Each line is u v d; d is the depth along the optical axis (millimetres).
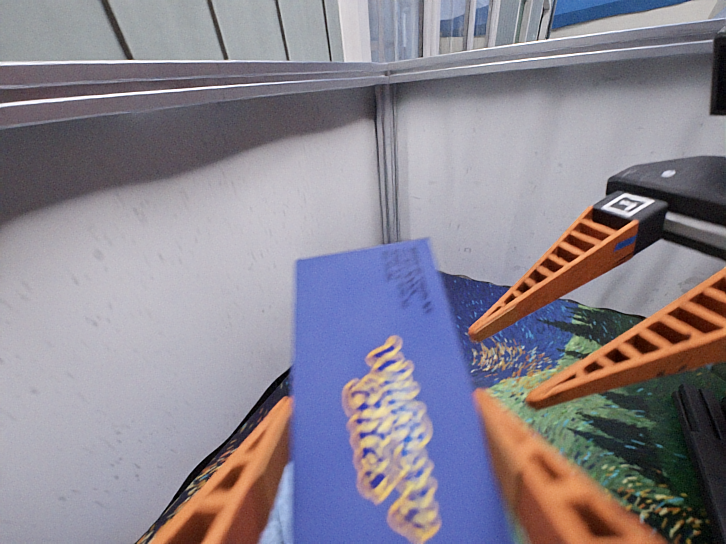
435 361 92
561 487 55
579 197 597
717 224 149
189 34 402
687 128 462
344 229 699
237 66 330
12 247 244
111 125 282
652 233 171
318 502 76
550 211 646
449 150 688
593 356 129
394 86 654
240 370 512
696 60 421
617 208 175
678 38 397
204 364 439
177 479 446
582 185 583
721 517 327
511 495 64
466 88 597
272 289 534
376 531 72
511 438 69
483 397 87
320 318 104
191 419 442
